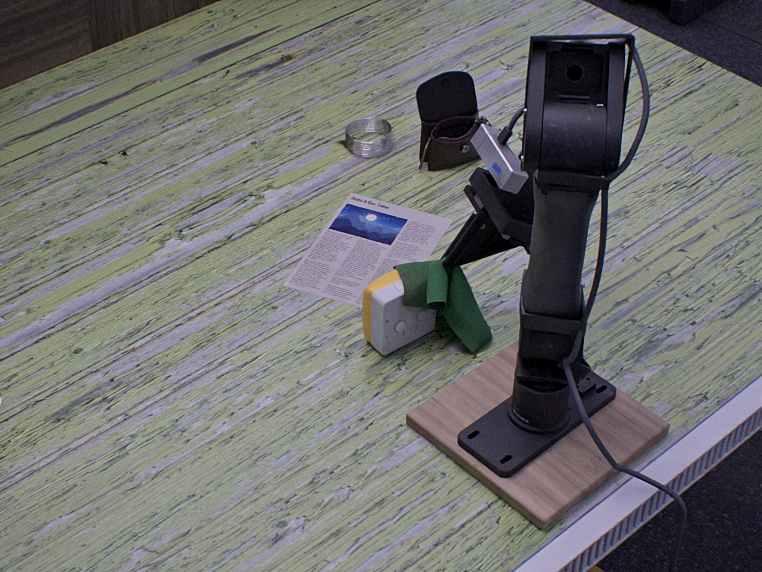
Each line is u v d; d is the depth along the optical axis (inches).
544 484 56.36
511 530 55.27
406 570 53.69
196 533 55.04
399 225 70.68
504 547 54.60
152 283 67.01
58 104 79.32
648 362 62.92
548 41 49.45
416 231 70.30
